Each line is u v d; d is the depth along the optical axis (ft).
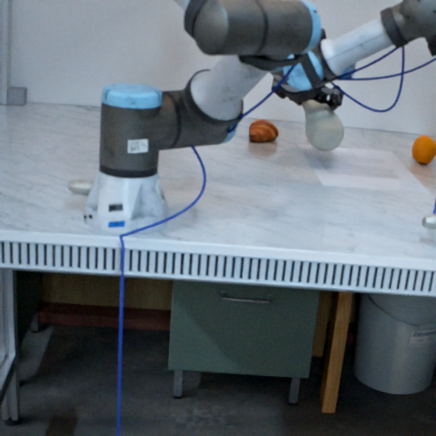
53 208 4.497
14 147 5.443
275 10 3.707
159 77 6.617
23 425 7.723
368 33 4.432
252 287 7.824
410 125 6.972
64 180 4.934
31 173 4.992
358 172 5.751
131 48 6.495
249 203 4.910
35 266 4.158
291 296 7.894
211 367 8.152
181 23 6.447
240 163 5.626
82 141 5.718
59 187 4.813
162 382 8.699
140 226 4.279
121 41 6.463
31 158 5.261
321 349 9.538
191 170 5.366
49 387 8.354
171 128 4.231
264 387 8.847
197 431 7.990
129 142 4.129
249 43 3.665
